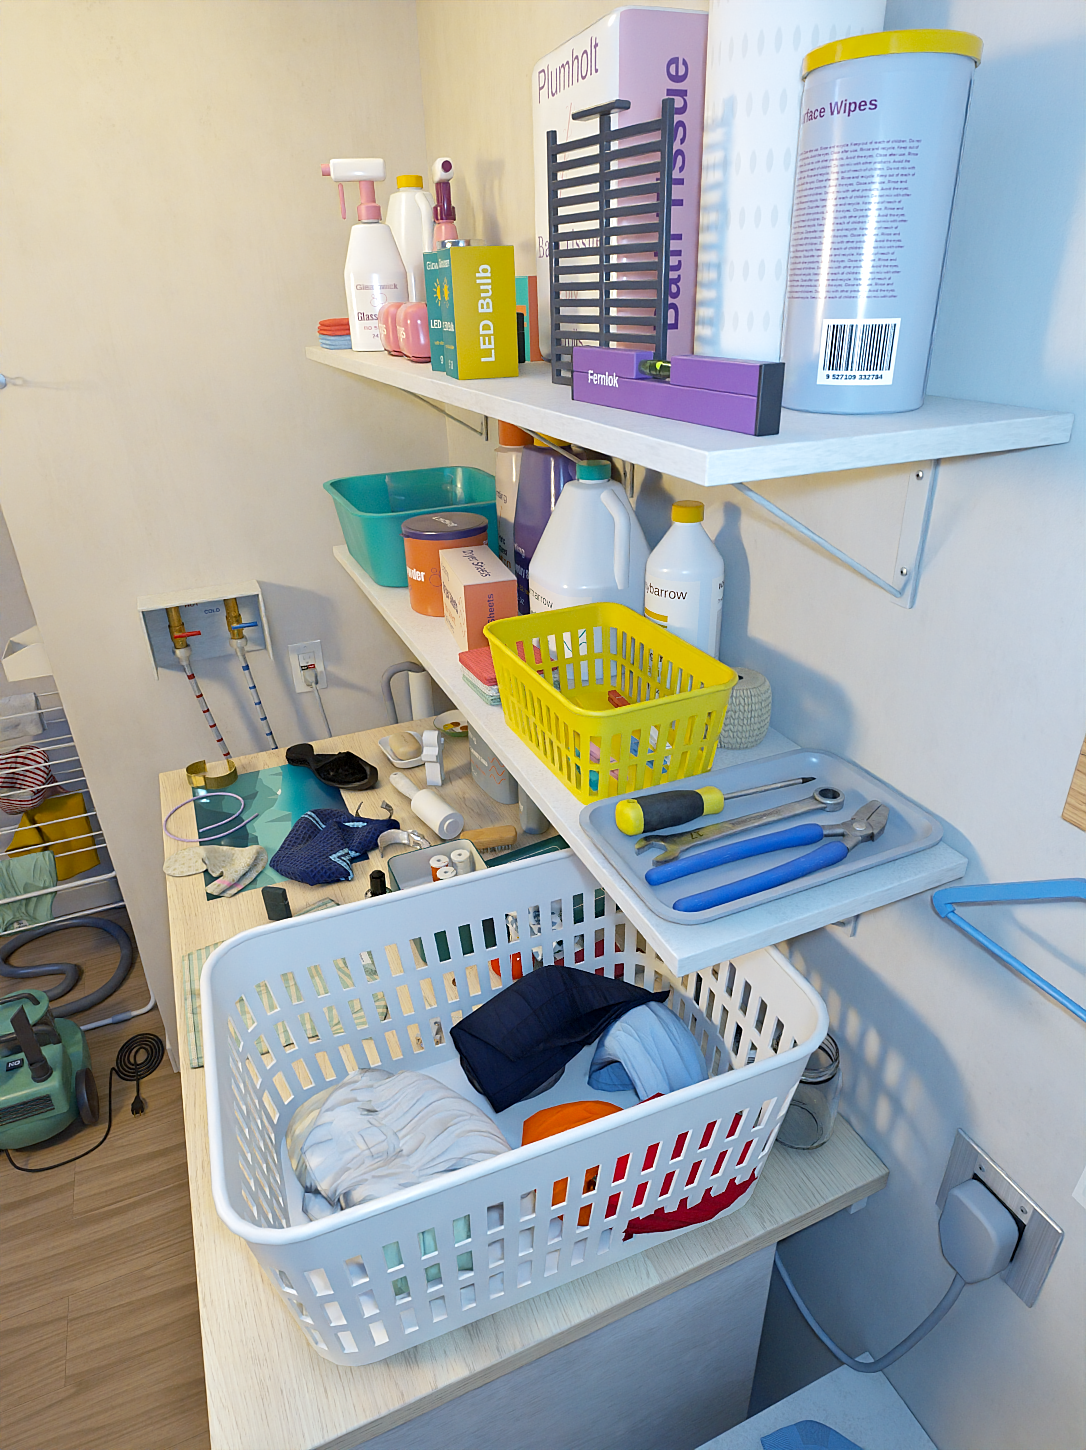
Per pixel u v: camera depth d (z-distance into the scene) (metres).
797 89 0.591
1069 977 0.665
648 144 0.629
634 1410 0.997
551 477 1.147
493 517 1.433
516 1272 0.777
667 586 0.928
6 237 1.393
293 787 1.674
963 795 0.727
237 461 1.674
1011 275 0.589
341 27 1.453
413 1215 0.664
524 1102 1.009
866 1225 0.989
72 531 1.610
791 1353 1.228
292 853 1.435
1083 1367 0.729
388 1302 0.721
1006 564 0.642
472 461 1.702
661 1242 0.858
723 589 0.954
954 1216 0.791
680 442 0.499
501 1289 0.819
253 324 1.588
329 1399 0.743
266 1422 0.728
